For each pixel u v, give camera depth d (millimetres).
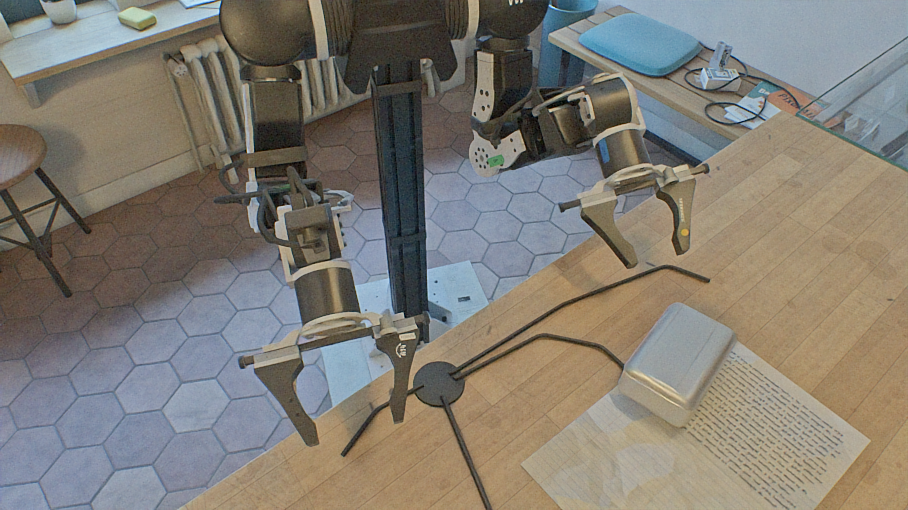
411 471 620
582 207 737
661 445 644
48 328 1893
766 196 916
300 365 588
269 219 685
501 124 847
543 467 625
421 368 699
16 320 1911
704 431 656
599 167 2480
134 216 2235
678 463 631
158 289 2007
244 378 1791
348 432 648
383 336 597
